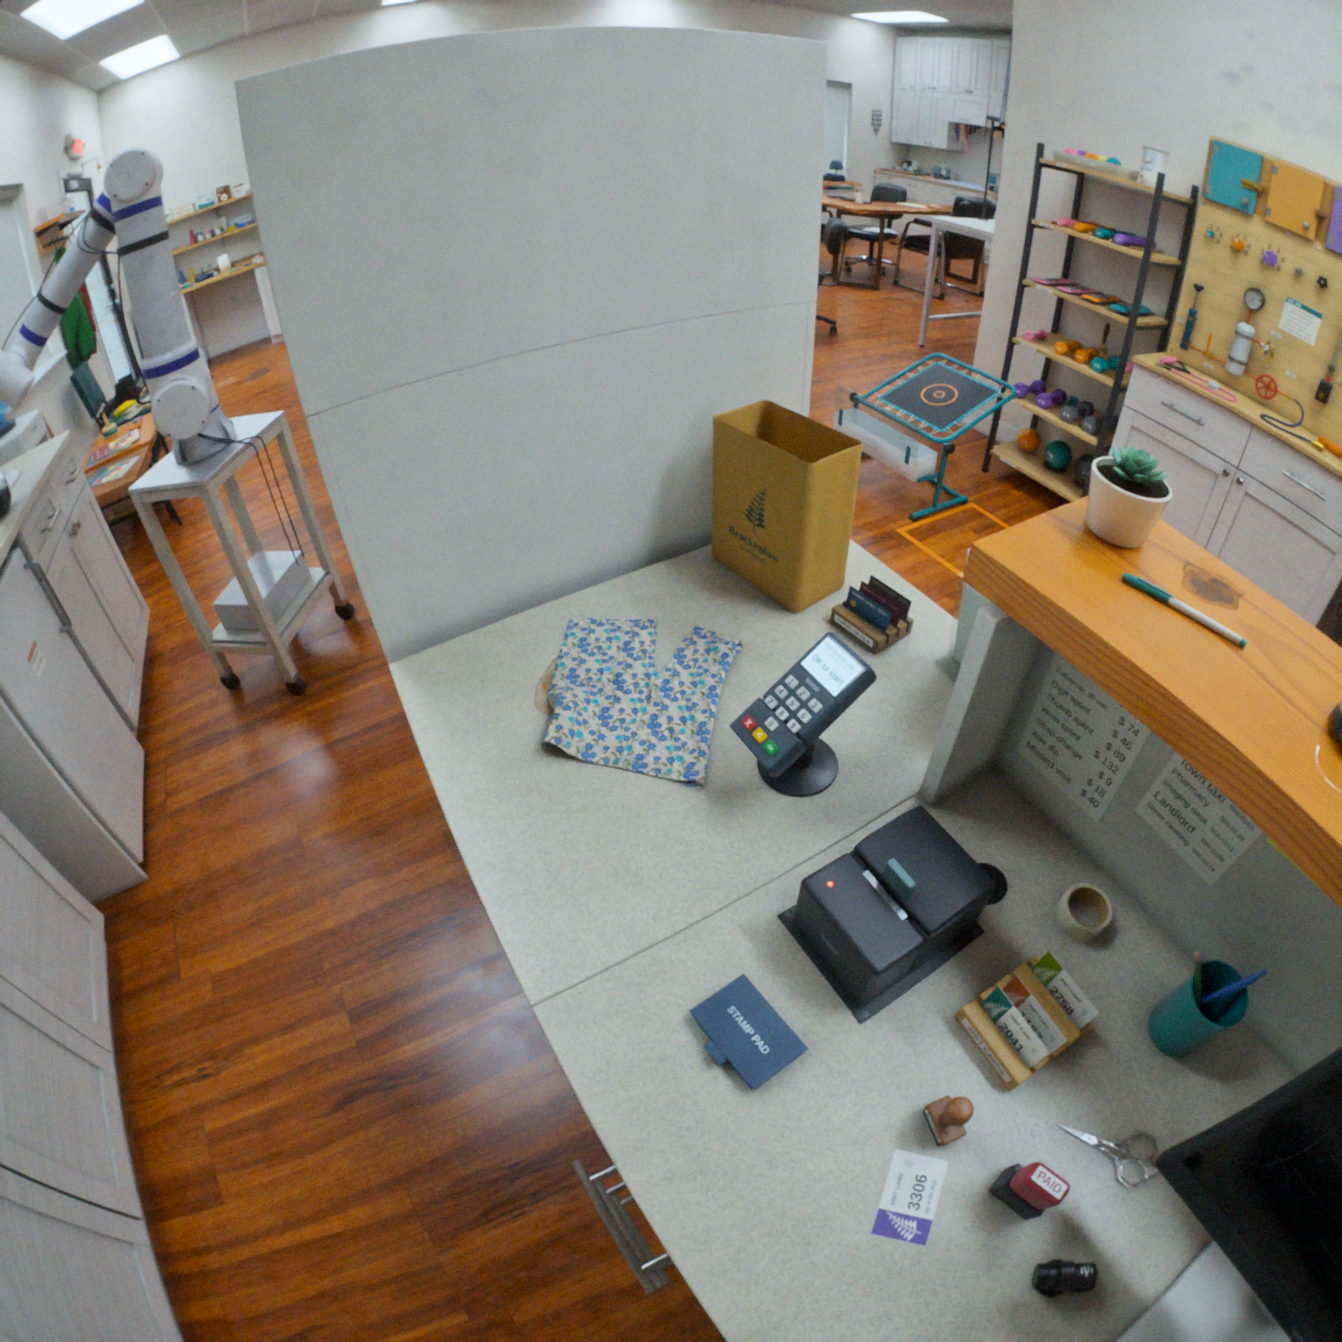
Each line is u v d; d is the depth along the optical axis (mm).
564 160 741
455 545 1016
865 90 6873
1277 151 1426
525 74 641
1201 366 2071
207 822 1681
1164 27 1476
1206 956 629
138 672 1948
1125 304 2131
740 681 998
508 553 1076
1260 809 445
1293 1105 300
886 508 2769
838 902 648
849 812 833
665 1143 564
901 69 6702
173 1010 1279
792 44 753
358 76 548
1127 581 604
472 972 1421
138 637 2039
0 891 933
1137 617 569
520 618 1108
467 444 929
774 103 809
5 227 1967
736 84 767
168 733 1922
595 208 805
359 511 899
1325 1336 210
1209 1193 364
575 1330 893
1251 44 1222
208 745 1888
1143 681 523
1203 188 1699
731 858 792
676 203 853
